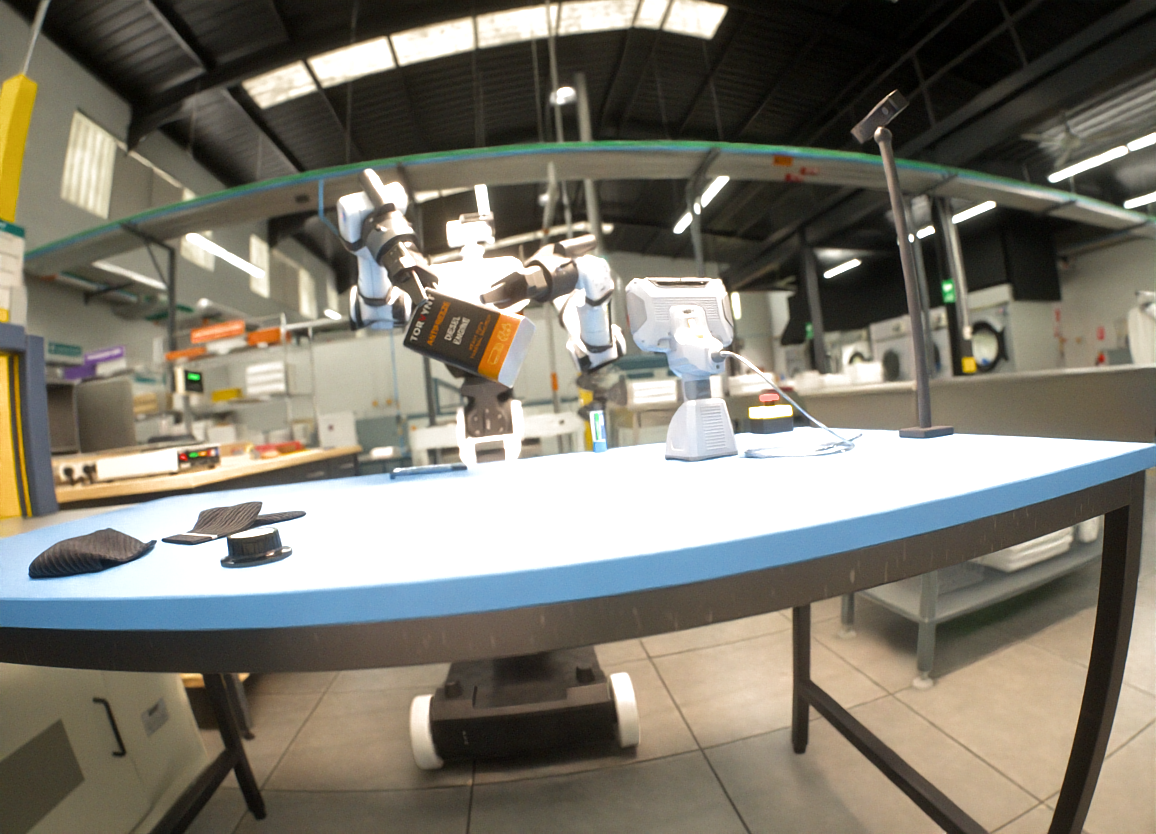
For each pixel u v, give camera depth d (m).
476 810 1.107
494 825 1.052
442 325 0.852
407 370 9.190
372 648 0.294
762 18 7.172
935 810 0.670
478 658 0.303
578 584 0.300
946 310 5.397
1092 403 1.365
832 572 0.334
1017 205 5.119
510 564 0.306
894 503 0.340
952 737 1.100
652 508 0.433
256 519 0.513
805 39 7.540
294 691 1.720
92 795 0.669
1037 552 1.544
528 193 14.232
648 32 7.899
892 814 0.904
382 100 8.024
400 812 1.092
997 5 5.463
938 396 1.243
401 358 9.165
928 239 8.865
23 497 0.927
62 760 0.625
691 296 0.779
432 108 8.758
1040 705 1.099
